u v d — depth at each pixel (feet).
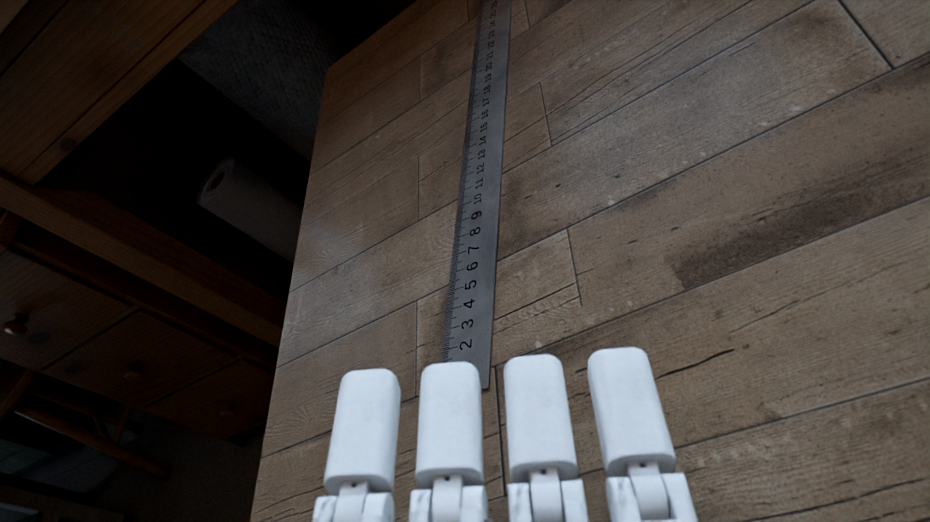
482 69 1.208
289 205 3.370
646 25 0.979
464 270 0.949
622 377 0.462
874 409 0.539
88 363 4.007
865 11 0.745
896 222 0.604
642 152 0.851
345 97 1.549
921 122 0.638
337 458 0.445
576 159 0.925
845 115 0.693
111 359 3.974
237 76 3.397
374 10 4.184
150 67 2.200
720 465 0.593
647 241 0.773
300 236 1.334
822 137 0.697
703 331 0.670
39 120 2.370
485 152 1.067
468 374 0.485
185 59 3.356
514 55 1.170
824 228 0.645
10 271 3.257
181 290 3.173
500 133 1.067
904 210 0.605
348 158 1.376
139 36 2.106
